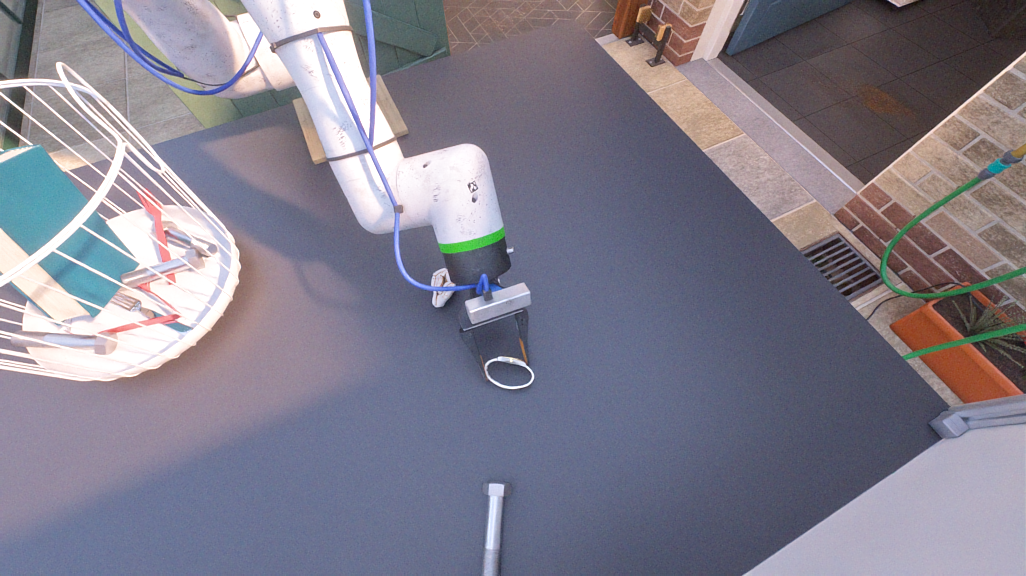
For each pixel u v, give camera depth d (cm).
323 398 67.2
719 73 216.2
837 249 170.5
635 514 59.0
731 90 209.8
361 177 54.7
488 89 103.3
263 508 59.7
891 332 147.1
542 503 59.7
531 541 57.5
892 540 46.0
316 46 47.4
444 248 56.8
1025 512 39.4
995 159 120.5
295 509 59.6
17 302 75.9
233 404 66.8
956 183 130.9
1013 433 54.3
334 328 73.0
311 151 91.6
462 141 94.7
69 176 90.5
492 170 90.4
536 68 107.1
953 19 237.7
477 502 59.9
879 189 152.1
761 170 184.0
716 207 85.1
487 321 62.8
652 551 56.9
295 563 56.5
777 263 78.6
